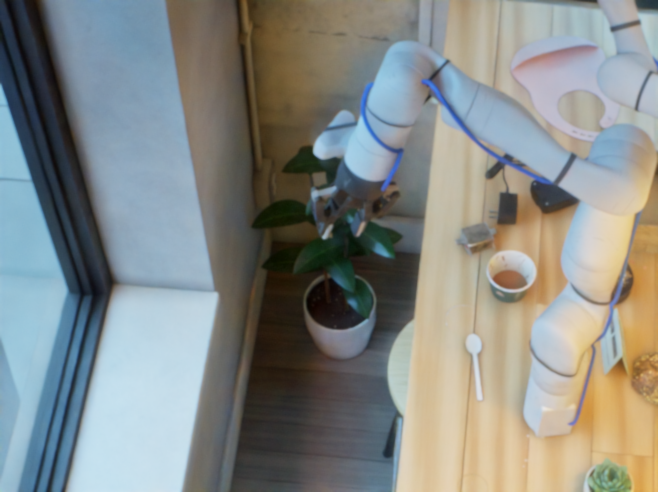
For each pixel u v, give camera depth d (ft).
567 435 8.230
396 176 12.151
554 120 9.370
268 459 11.875
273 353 12.379
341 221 10.930
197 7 8.648
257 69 11.079
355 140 6.351
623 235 6.663
